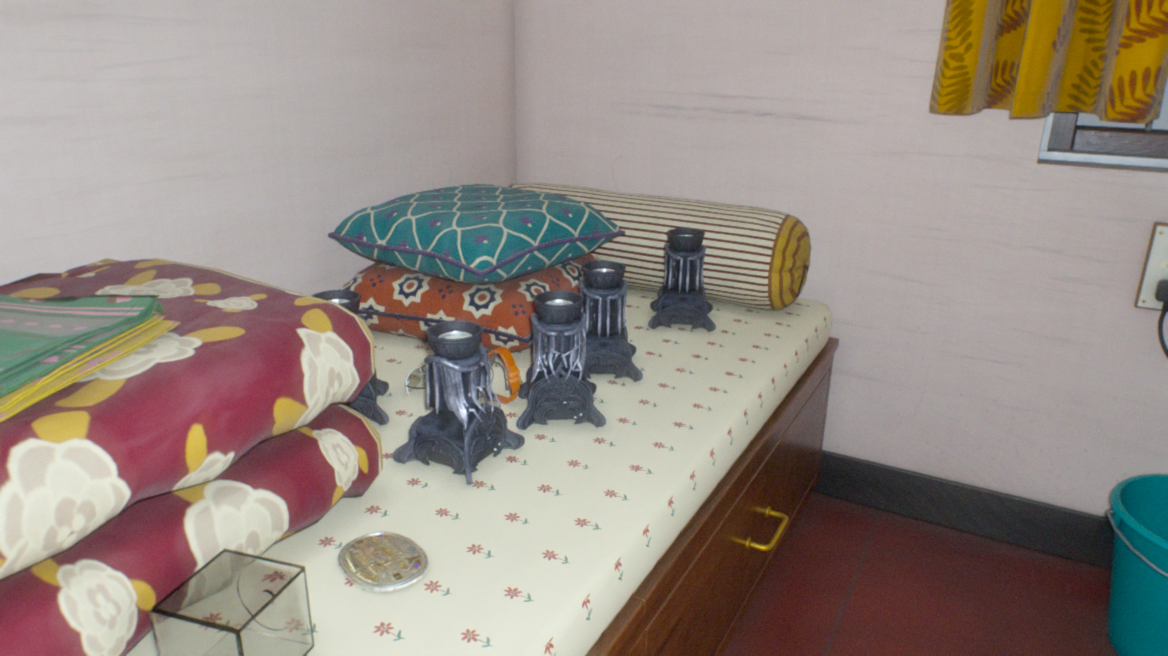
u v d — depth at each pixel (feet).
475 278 3.886
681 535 3.164
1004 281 4.812
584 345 3.393
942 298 5.007
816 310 4.988
